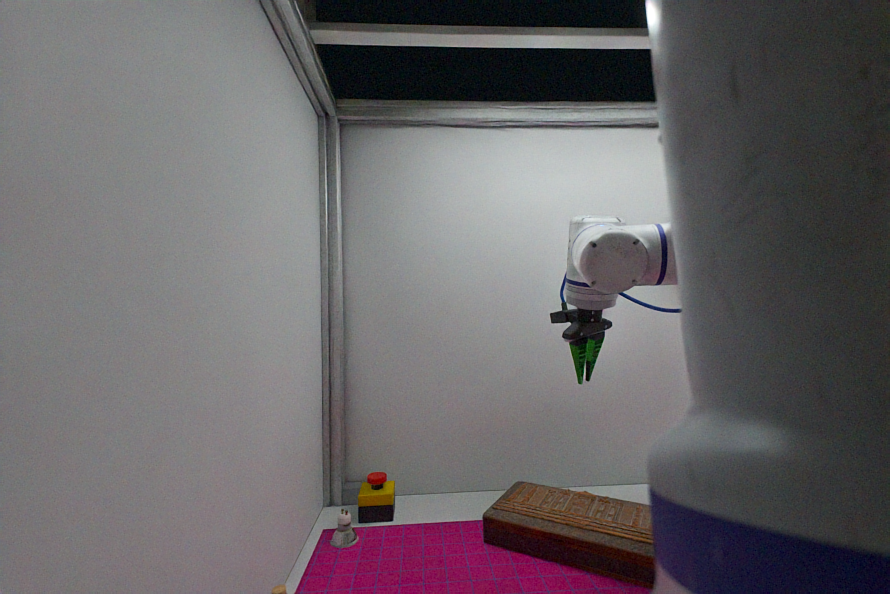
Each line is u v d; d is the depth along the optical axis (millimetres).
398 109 980
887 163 127
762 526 119
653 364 1029
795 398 132
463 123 1009
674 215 192
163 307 365
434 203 1009
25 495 239
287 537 685
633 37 778
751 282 147
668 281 686
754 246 148
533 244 1021
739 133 157
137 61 341
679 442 157
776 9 154
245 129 549
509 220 1019
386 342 990
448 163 1015
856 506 104
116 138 315
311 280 864
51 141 260
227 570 477
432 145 1014
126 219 322
